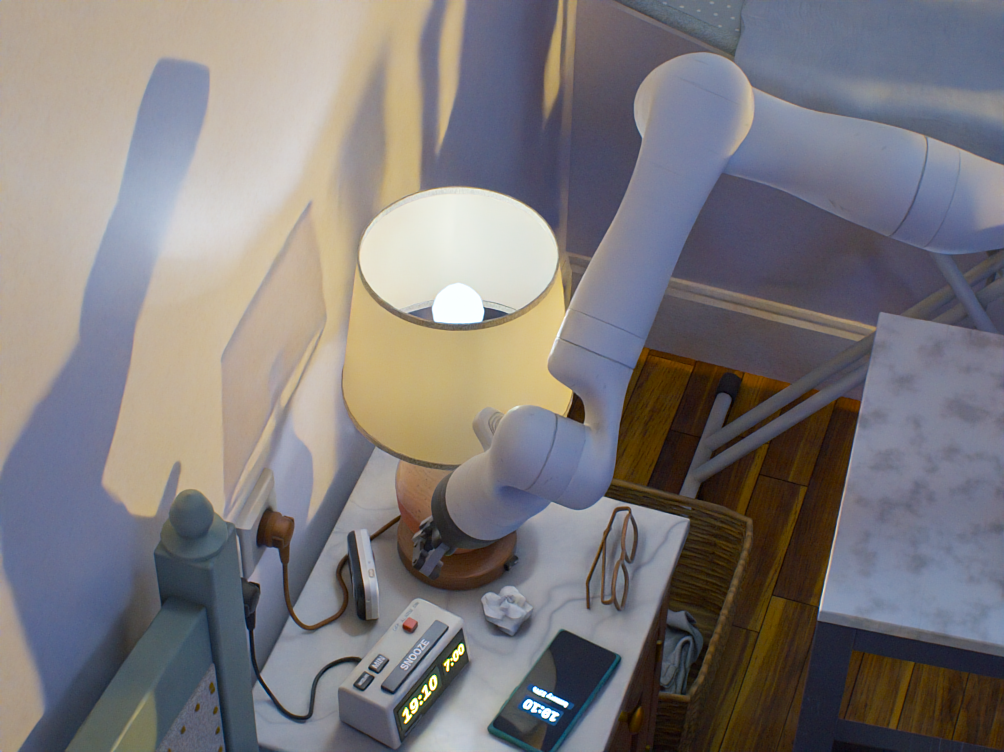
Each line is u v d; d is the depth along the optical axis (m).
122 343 1.960
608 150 3.430
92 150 1.802
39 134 1.702
